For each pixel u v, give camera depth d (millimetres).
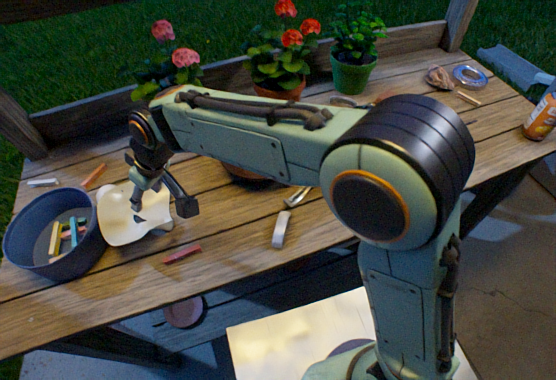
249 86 847
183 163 681
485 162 667
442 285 165
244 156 212
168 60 609
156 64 612
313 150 161
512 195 1614
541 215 1528
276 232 547
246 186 638
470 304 1264
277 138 176
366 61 762
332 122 163
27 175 670
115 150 714
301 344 593
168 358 997
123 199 577
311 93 823
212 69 762
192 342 984
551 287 1290
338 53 787
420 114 133
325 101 800
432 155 119
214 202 616
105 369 1132
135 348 830
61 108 680
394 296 185
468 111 777
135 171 388
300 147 167
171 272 527
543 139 711
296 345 592
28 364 1142
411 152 116
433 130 127
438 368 216
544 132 674
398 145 117
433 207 118
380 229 136
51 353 1166
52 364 1141
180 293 504
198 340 988
